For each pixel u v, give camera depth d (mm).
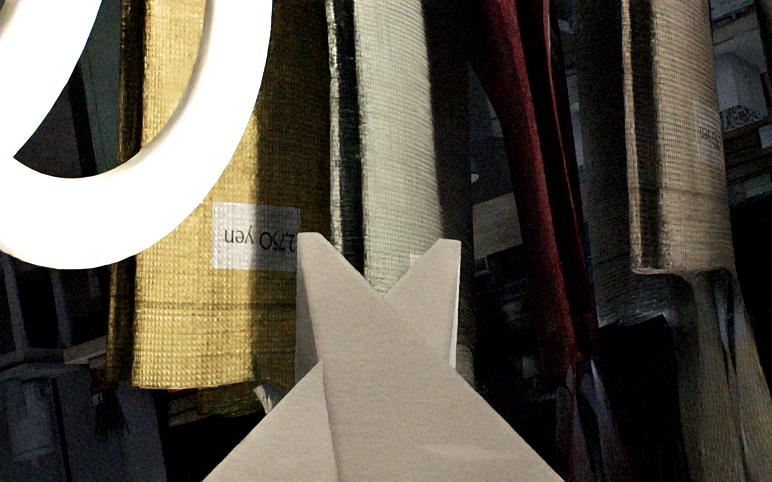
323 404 90
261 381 847
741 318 880
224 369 838
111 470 8310
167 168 394
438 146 879
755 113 2837
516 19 832
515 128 878
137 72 833
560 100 882
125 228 396
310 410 89
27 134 299
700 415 883
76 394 8103
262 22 391
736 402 943
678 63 816
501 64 873
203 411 1037
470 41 1034
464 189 929
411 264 824
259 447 85
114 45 3368
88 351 5357
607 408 861
